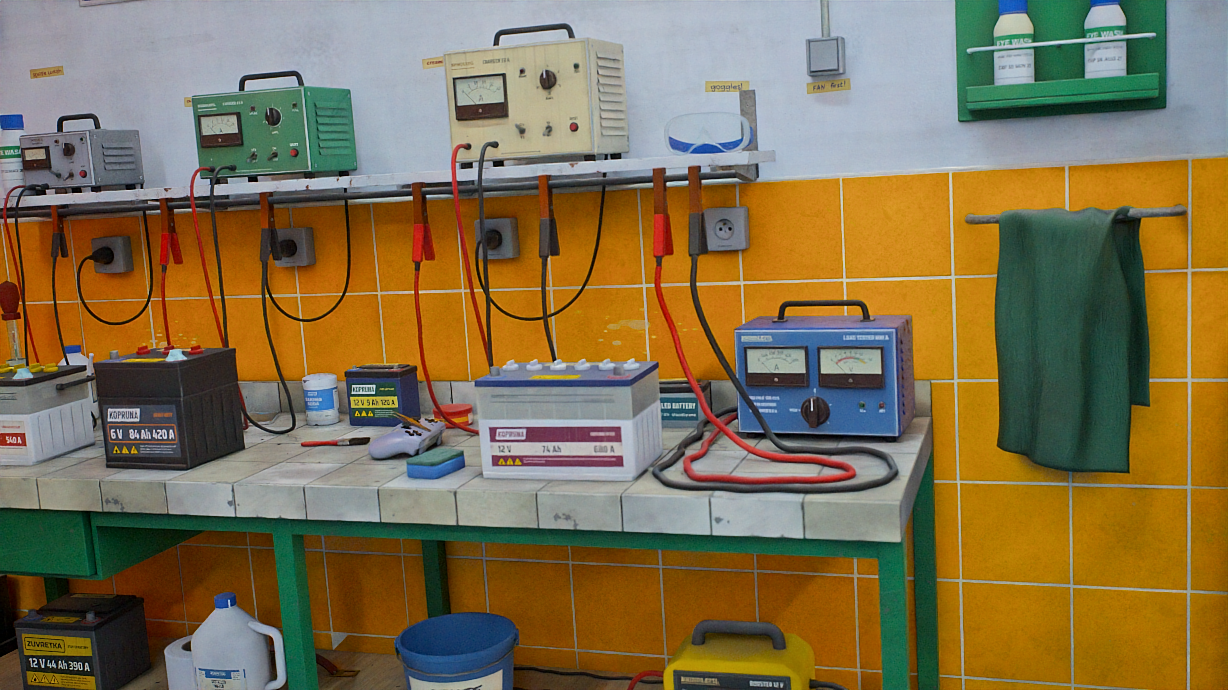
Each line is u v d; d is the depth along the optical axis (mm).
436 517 2113
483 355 2727
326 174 2789
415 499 2121
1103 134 2273
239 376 2935
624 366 2147
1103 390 2261
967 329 2395
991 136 2334
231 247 2888
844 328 2221
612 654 2739
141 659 2860
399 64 2692
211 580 3052
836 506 1891
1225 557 2311
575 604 2749
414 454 2336
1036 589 2428
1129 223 2245
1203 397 2281
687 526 1972
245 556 3010
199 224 2906
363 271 2788
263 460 2403
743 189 2489
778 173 2470
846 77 2401
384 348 2803
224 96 2546
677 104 2513
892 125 2388
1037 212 2224
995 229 2350
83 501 2348
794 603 2589
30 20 2976
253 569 3007
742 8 2443
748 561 2607
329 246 2806
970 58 2314
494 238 2604
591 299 2627
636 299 2596
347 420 2743
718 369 2563
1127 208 2203
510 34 2428
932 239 2389
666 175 2223
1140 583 2366
